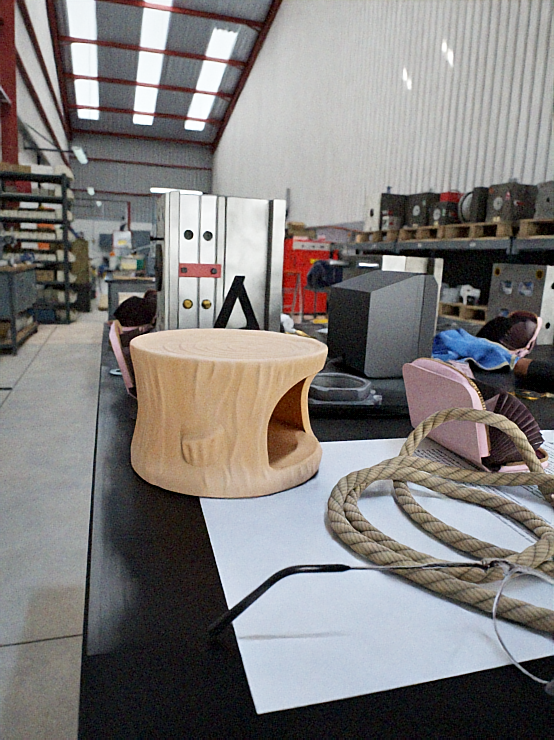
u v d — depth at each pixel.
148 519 0.350
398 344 0.802
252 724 0.197
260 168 15.852
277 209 1.040
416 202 6.669
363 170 9.453
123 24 14.657
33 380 4.317
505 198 5.173
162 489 0.397
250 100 16.789
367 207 7.894
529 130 5.661
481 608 0.266
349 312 0.838
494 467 0.461
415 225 6.708
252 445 0.386
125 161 21.739
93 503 0.369
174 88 17.907
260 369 0.369
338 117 10.412
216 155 22.217
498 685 0.220
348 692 0.213
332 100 10.667
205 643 0.239
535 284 1.285
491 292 1.438
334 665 0.228
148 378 0.395
